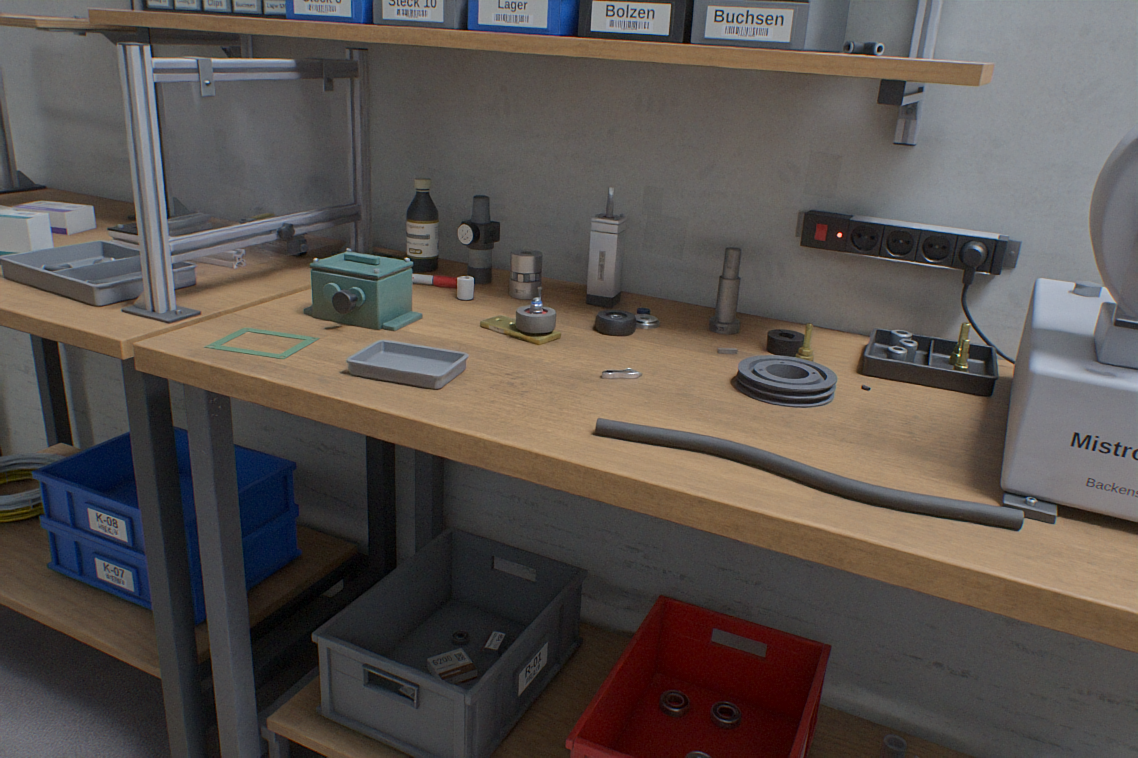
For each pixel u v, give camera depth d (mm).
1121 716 1471
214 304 1422
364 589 1968
